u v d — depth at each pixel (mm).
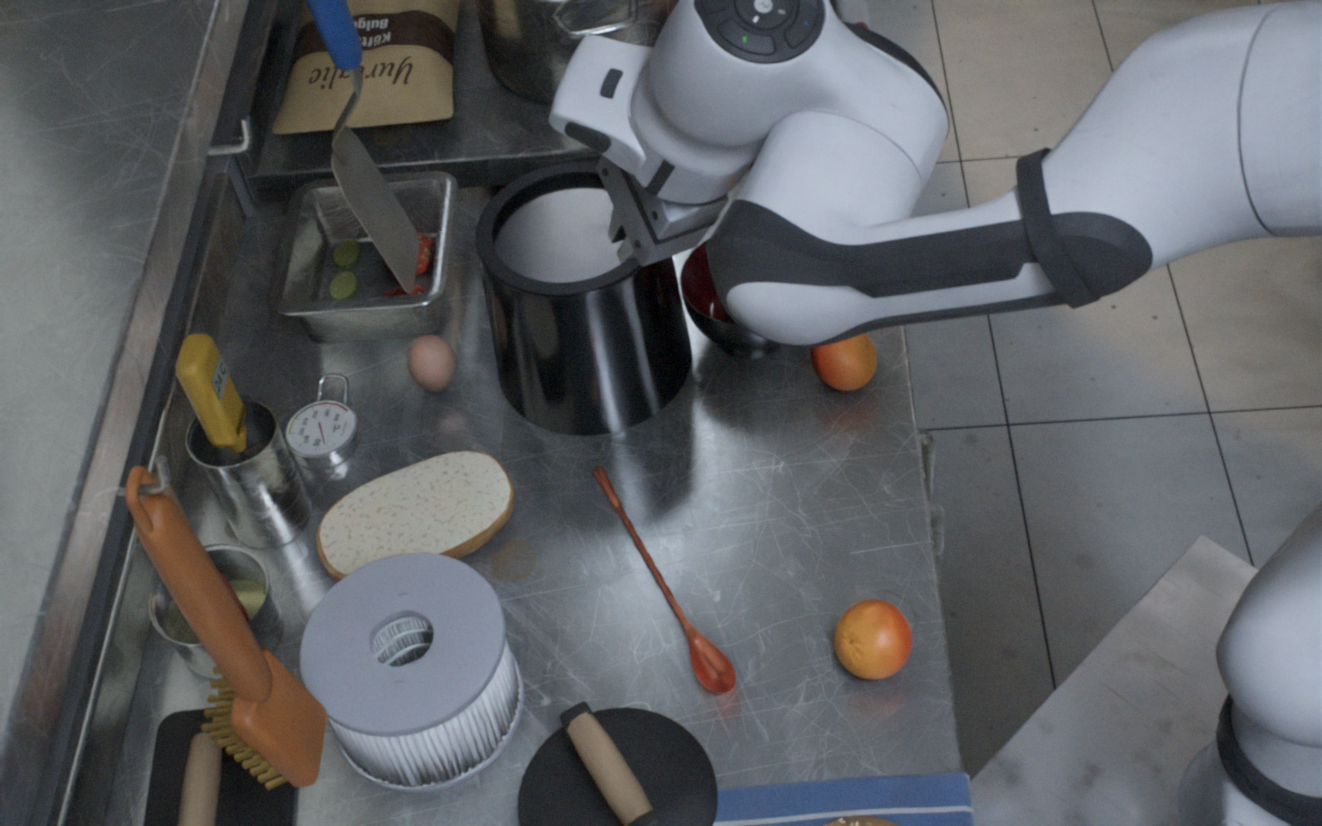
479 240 1305
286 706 955
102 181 736
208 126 788
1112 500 2343
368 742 1136
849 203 882
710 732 1186
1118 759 1297
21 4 833
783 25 863
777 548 1284
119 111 768
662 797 1142
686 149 957
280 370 1462
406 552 1281
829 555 1274
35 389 656
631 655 1234
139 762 1218
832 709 1187
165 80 780
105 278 694
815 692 1198
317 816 1174
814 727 1180
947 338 2573
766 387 1391
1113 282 790
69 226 718
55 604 592
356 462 1384
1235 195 743
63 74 791
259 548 1336
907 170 907
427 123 1665
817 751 1167
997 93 2936
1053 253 779
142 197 726
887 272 838
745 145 948
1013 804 1282
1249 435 2392
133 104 770
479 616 1157
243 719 916
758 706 1195
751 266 879
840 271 853
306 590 1304
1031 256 789
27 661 572
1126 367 2498
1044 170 789
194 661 1238
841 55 882
